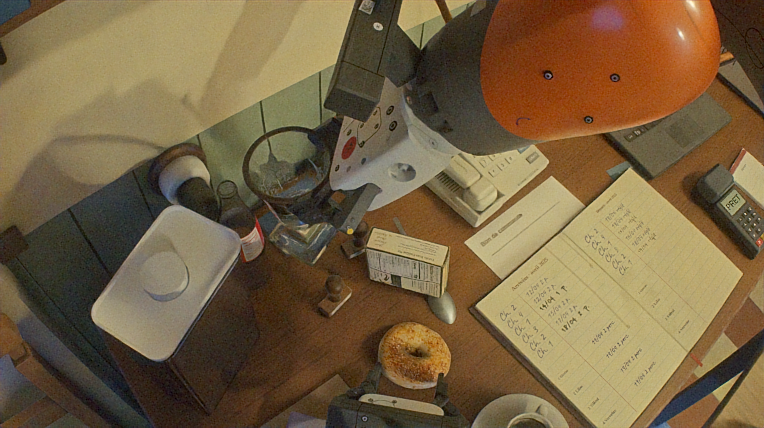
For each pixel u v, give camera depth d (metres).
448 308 0.826
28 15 0.216
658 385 0.762
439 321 0.823
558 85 0.319
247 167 0.550
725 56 0.415
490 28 0.340
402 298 0.841
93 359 0.918
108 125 0.624
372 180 0.459
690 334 0.805
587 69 0.302
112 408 0.967
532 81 0.328
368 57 0.371
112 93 0.597
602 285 0.851
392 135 0.436
